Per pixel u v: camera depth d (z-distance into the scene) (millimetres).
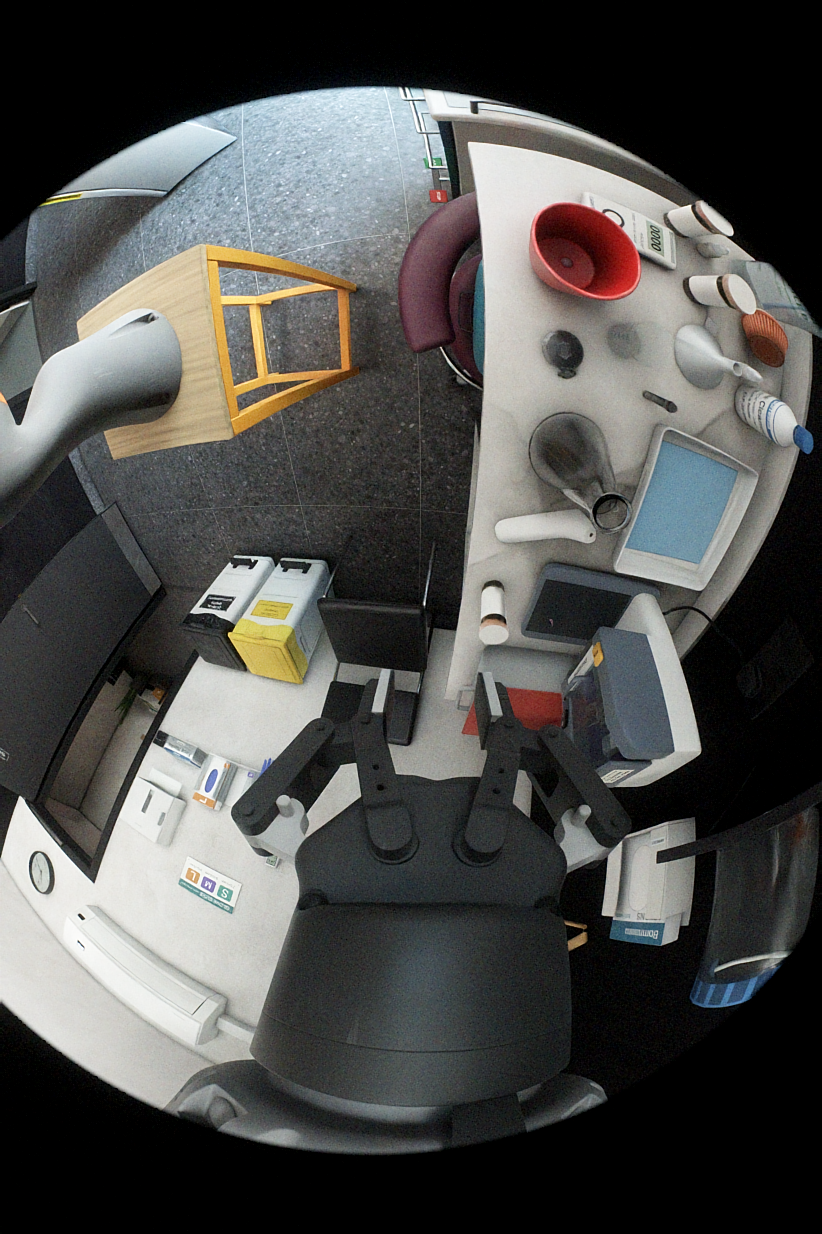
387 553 1669
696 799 306
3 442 159
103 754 4003
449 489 1319
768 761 173
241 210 439
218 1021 467
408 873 73
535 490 389
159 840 1031
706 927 127
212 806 1177
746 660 267
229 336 931
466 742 1393
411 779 106
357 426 1194
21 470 203
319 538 1696
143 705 4666
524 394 299
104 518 1708
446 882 69
